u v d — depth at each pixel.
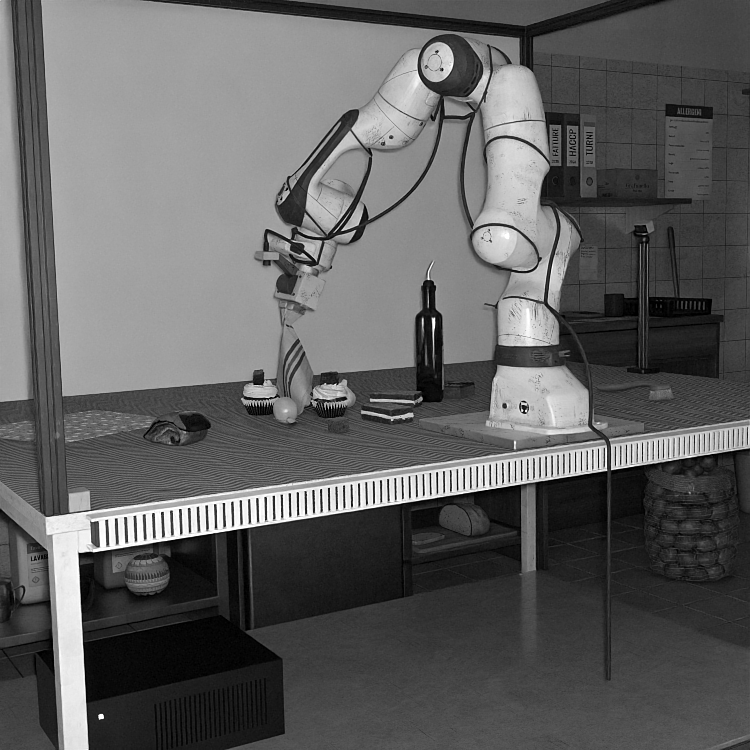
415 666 2.587
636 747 2.145
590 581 3.962
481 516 3.826
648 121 4.783
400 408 2.082
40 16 1.338
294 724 2.283
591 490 4.766
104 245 2.625
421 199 3.069
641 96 4.750
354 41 2.919
